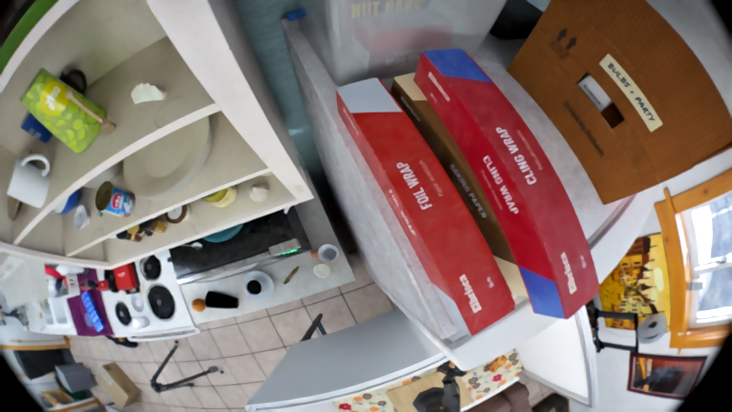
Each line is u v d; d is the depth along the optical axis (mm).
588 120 250
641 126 165
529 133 189
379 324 903
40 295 182
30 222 166
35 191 162
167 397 1166
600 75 196
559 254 150
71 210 370
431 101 252
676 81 85
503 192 190
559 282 141
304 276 984
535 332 201
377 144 236
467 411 966
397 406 825
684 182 398
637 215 255
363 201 336
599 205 269
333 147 409
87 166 214
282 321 1663
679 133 108
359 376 477
